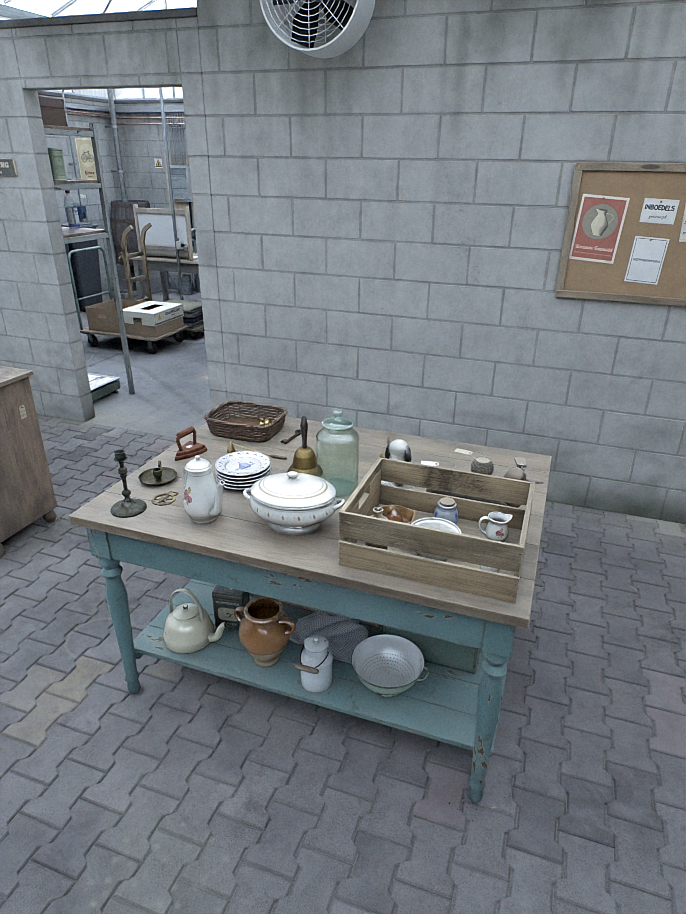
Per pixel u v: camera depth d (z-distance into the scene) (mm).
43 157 3893
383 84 3028
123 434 4419
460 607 1568
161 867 1726
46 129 3948
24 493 3120
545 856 1770
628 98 2730
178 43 3271
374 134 3134
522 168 2977
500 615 1537
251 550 1765
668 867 1746
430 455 2354
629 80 2703
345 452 2367
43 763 2016
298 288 3610
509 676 2387
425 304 3400
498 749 2088
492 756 2065
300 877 1707
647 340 3104
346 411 3835
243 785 1955
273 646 2090
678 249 2890
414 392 3633
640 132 2766
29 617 2657
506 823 1857
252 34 3133
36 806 1882
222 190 3521
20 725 2149
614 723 2194
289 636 2144
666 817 1880
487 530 1785
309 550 1769
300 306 3652
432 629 1673
